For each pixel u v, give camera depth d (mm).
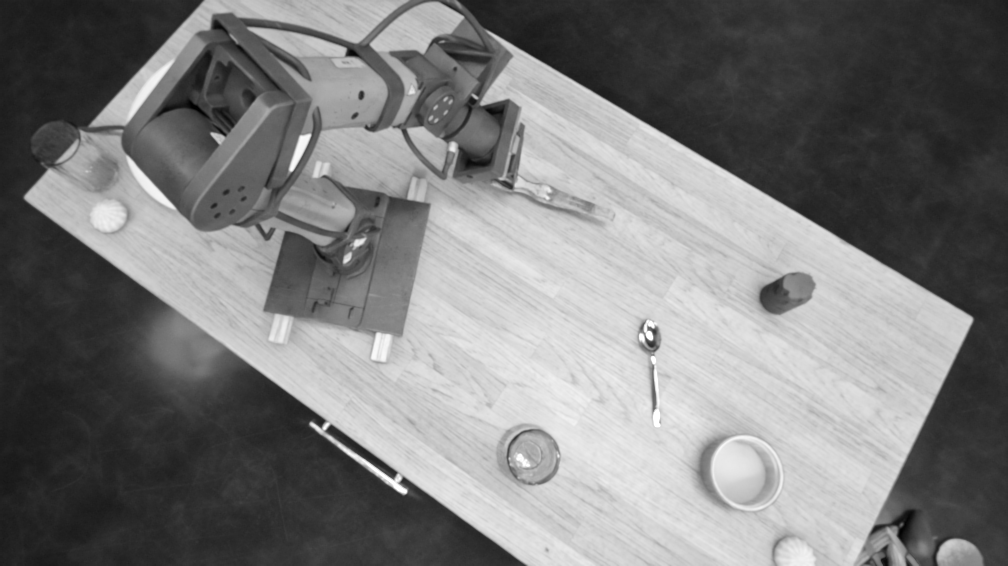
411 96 595
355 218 691
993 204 1747
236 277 864
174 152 448
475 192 896
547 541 779
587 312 853
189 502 1544
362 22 967
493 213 888
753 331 846
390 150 913
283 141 467
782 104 1824
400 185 899
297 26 517
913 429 814
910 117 1815
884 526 1533
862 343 843
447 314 852
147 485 1554
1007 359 1637
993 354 1641
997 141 1797
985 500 1548
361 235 707
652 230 883
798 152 1786
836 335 845
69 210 888
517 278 865
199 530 1528
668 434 812
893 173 1770
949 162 1779
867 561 1500
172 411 1600
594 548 777
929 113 1819
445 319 850
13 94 1828
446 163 735
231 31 452
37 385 1615
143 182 873
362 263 816
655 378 820
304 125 502
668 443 809
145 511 1538
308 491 1551
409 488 1554
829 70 1853
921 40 1881
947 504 1546
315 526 1531
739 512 788
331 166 906
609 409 820
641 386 828
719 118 1812
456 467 801
